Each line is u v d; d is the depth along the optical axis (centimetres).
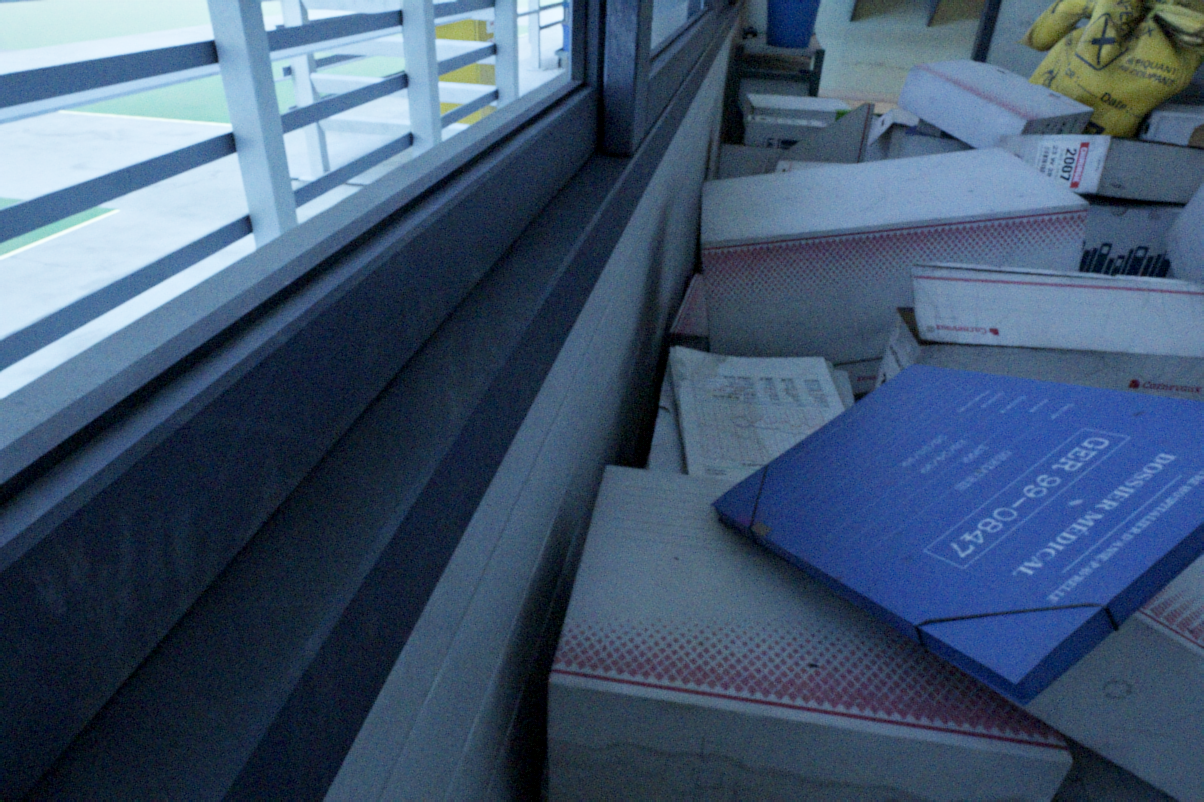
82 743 19.8
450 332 41.4
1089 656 45.9
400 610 29.4
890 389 68.2
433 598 38.4
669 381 103.3
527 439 54.0
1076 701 47.6
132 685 21.4
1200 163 137.4
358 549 26.6
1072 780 56.8
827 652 54.1
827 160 240.2
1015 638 37.8
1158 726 46.8
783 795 53.5
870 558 48.7
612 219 67.2
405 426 33.3
